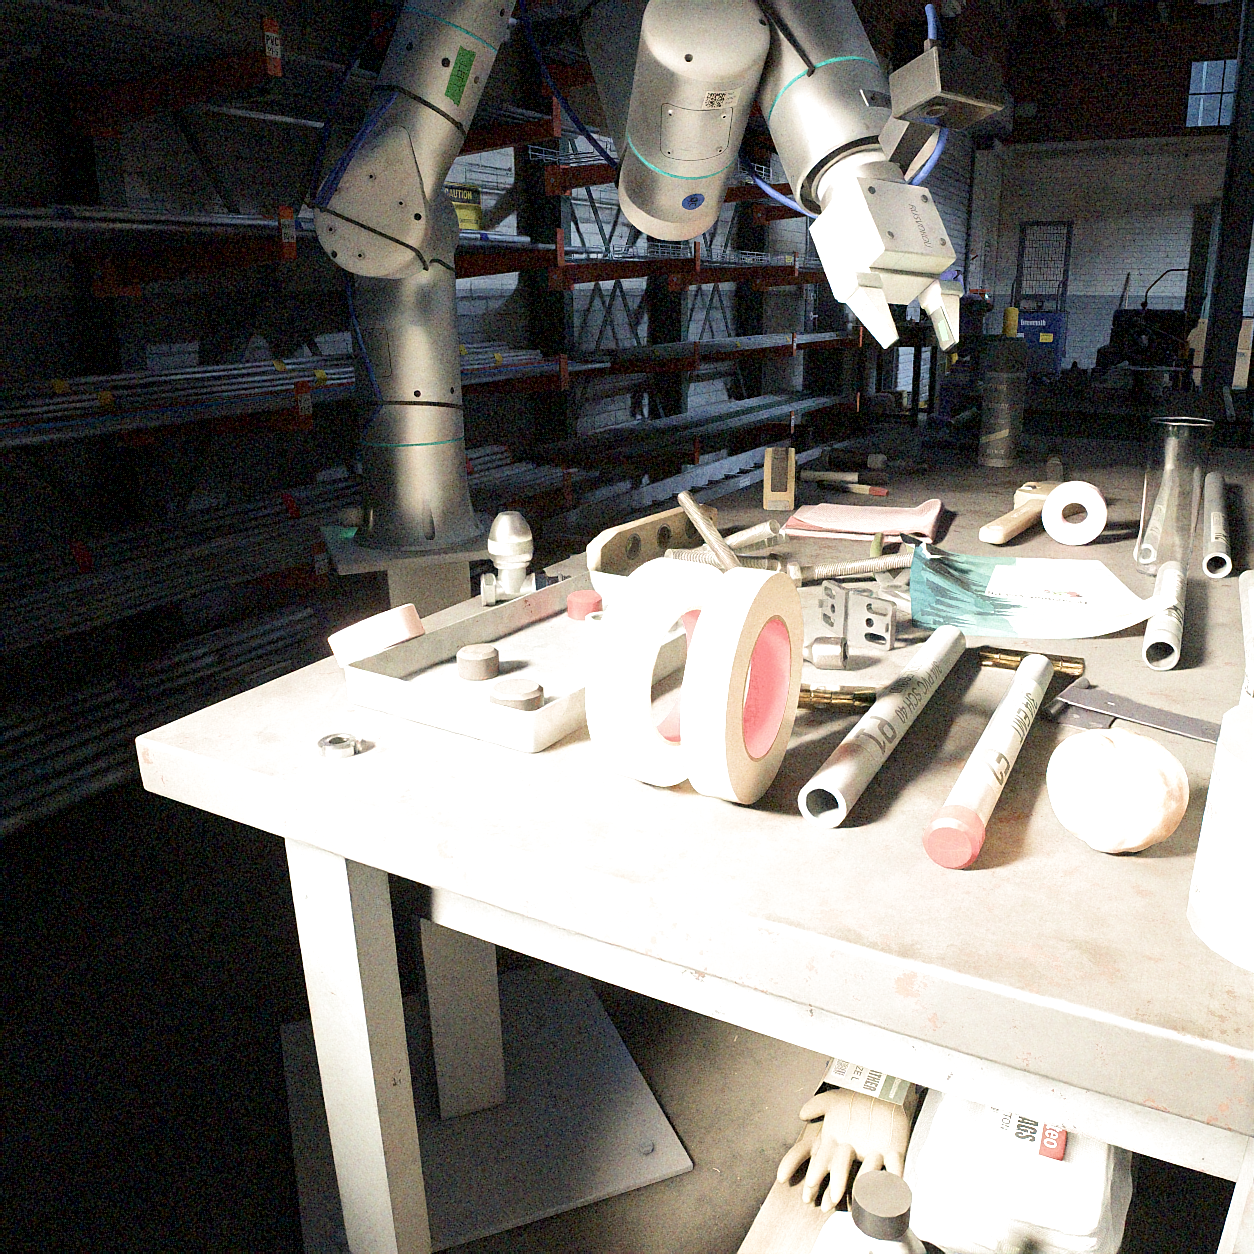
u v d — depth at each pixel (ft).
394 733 2.188
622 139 2.943
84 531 9.343
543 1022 5.505
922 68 2.213
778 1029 2.153
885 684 2.429
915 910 1.531
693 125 2.622
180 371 8.896
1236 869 1.362
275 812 2.004
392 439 3.844
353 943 2.428
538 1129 4.771
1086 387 9.277
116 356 8.823
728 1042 5.394
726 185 2.950
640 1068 5.216
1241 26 10.294
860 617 2.690
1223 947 1.396
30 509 8.850
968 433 6.168
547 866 1.689
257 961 6.091
